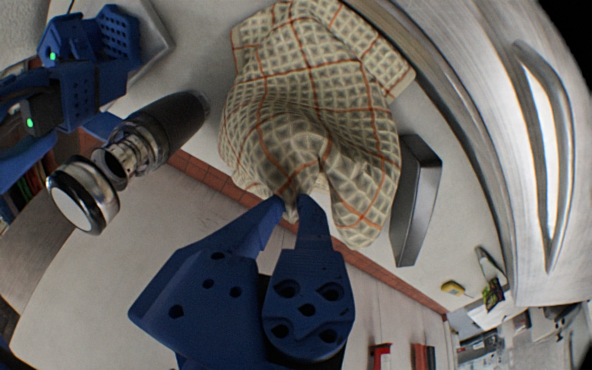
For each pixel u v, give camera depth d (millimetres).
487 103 60
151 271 938
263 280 57
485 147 86
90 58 104
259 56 133
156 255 998
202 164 1330
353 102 116
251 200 1487
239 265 54
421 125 158
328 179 98
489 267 276
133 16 108
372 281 1869
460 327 3048
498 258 250
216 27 132
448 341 2119
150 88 183
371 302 1682
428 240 265
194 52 152
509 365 868
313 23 98
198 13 121
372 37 107
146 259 956
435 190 141
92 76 93
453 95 80
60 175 67
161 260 999
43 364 384
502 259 249
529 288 152
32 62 669
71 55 89
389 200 108
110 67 106
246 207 1540
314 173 109
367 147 106
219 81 173
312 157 98
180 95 153
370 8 65
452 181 187
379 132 109
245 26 125
